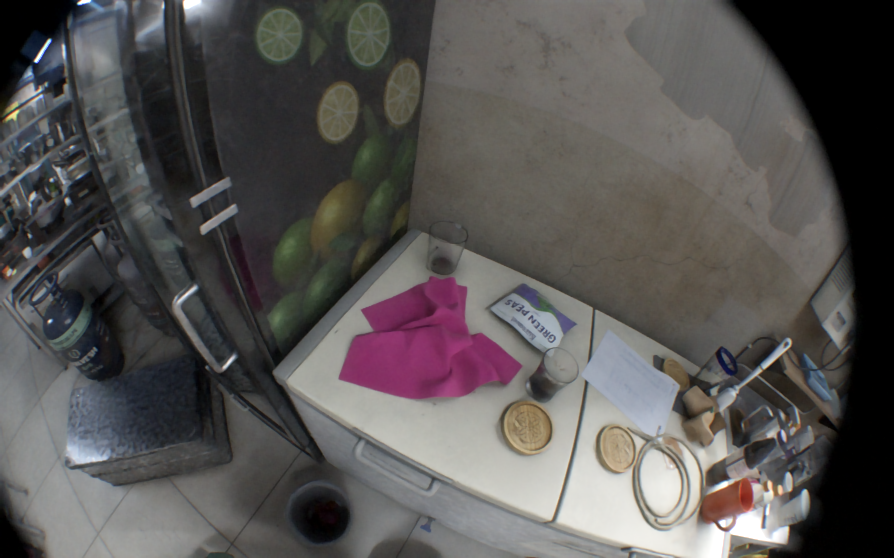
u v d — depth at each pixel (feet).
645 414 1.838
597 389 1.976
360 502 3.693
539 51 1.608
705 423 1.551
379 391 1.857
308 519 3.415
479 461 1.608
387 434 1.679
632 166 1.822
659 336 2.573
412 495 2.589
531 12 1.403
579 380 2.023
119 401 2.930
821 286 0.950
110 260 3.952
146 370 3.333
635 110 1.527
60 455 2.788
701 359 2.374
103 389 2.963
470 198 2.812
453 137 2.469
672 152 1.546
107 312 5.123
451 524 2.959
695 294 2.077
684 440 1.647
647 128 1.559
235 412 4.301
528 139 2.158
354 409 1.761
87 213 3.586
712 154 1.327
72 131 3.377
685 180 1.605
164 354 4.743
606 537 1.263
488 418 1.794
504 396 1.904
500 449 1.663
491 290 2.556
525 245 2.843
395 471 2.148
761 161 1.031
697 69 0.995
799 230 0.999
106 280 4.834
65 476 2.593
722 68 0.841
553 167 2.208
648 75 1.284
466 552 3.303
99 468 2.455
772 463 1.504
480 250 3.155
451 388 1.859
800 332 1.322
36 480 2.176
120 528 2.513
